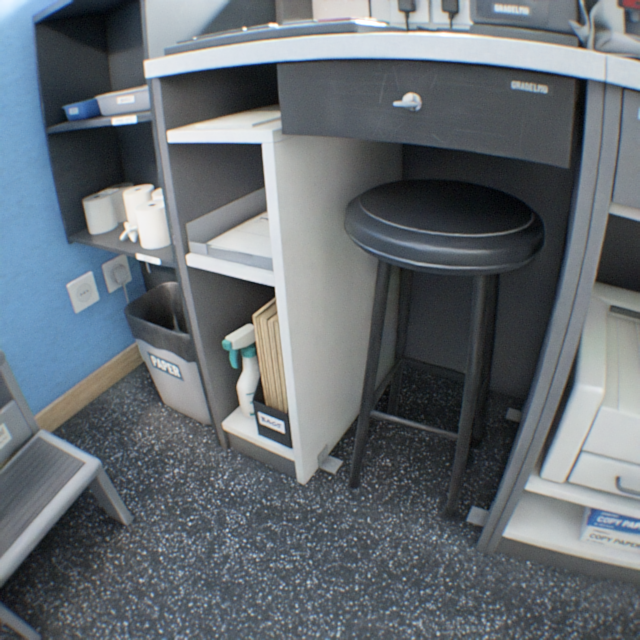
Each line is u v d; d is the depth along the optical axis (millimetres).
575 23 389
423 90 462
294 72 527
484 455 971
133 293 1264
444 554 764
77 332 1114
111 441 1051
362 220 634
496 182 909
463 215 621
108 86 954
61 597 662
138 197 956
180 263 796
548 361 522
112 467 977
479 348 665
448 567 737
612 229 811
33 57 782
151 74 612
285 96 551
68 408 1110
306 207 698
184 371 1005
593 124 373
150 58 615
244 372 958
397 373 990
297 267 717
